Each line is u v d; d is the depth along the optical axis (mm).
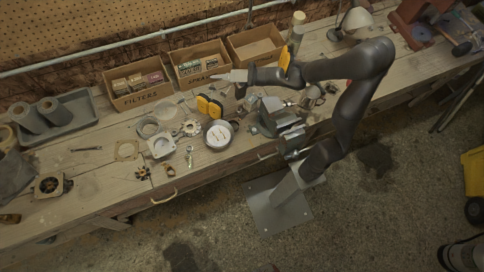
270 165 2128
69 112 1286
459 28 1787
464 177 2199
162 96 1378
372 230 2005
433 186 2183
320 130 1947
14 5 892
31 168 1182
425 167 2242
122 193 1194
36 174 1179
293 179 1379
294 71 961
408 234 2017
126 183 1213
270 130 1318
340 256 1915
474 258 1678
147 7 1102
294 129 1183
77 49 1164
